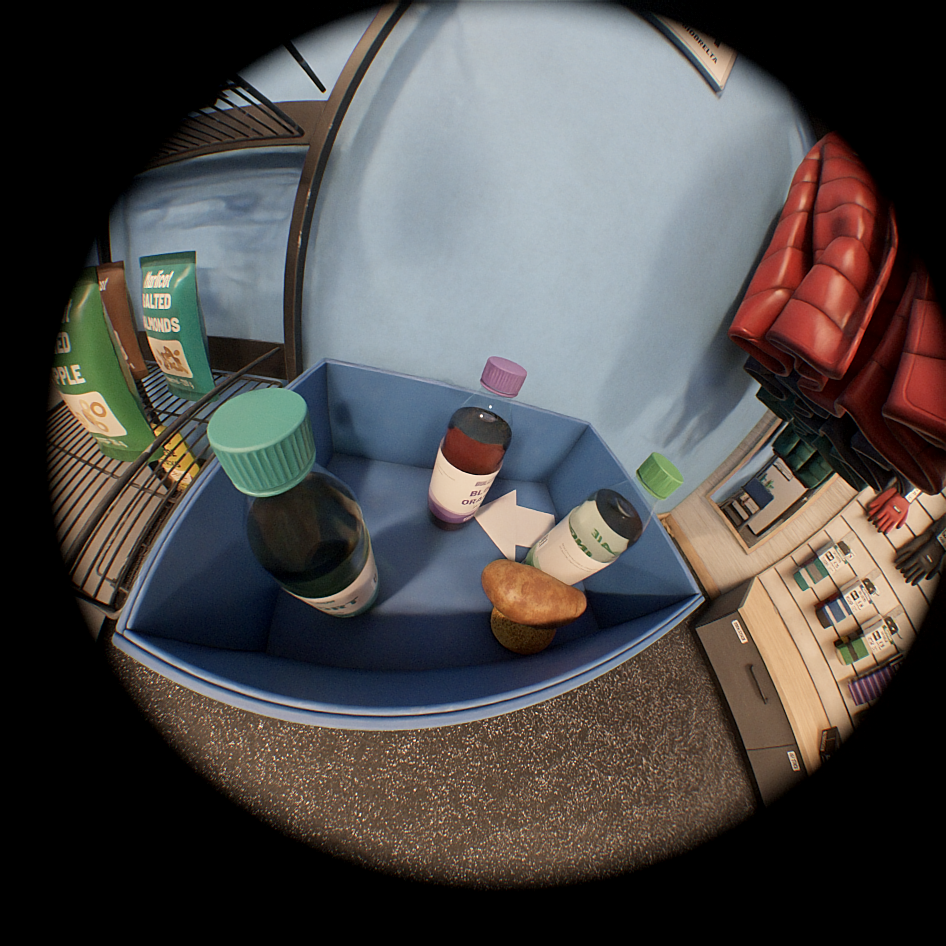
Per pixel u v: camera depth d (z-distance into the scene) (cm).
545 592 16.1
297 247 12.6
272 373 21.0
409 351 28.6
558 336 31.7
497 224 19.7
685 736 21.7
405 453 29.7
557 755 21.5
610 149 12.8
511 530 29.4
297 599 12.6
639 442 55.3
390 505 25.2
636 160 13.5
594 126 10.5
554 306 28.4
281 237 13.0
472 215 18.5
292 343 19.0
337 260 17.8
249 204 8.1
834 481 34.7
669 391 44.7
